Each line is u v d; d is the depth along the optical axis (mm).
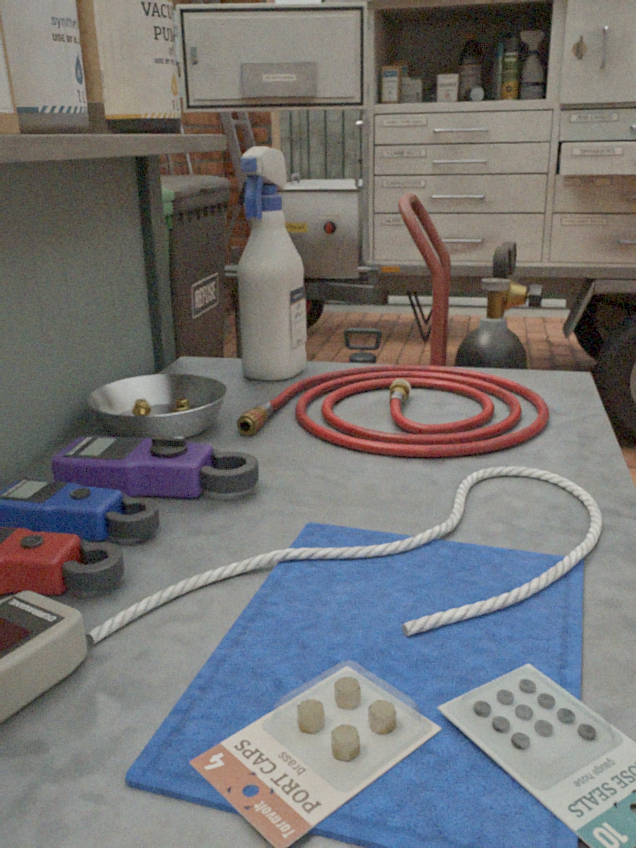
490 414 848
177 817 361
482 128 2696
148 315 1056
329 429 838
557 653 462
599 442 788
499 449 771
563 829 345
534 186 2761
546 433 814
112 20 843
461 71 3010
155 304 1055
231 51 2650
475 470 728
